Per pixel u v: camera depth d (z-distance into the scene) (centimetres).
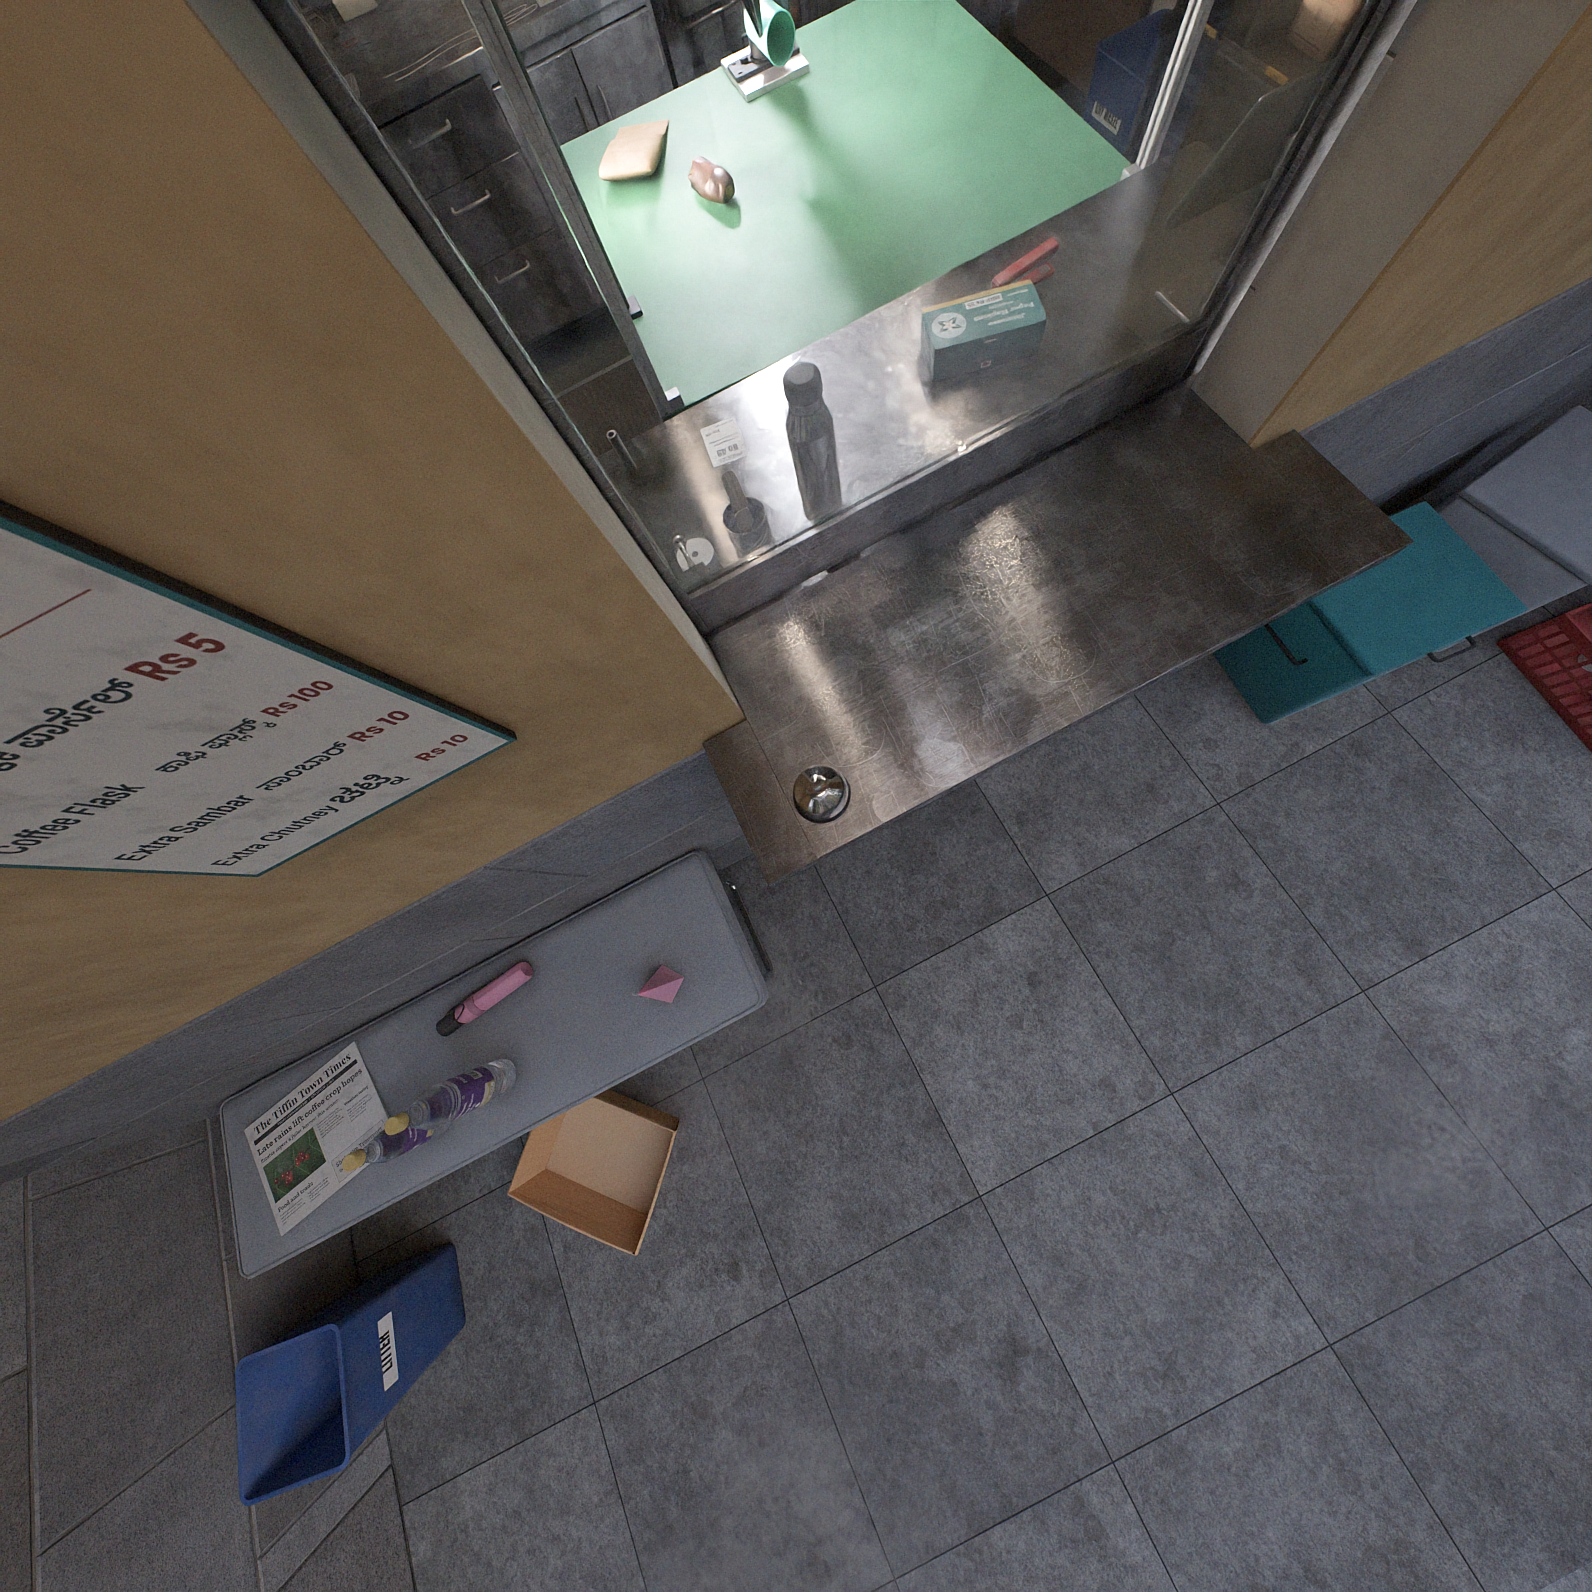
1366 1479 117.0
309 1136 122.8
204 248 20.6
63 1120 93.6
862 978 157.1
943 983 153.8
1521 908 140.0
